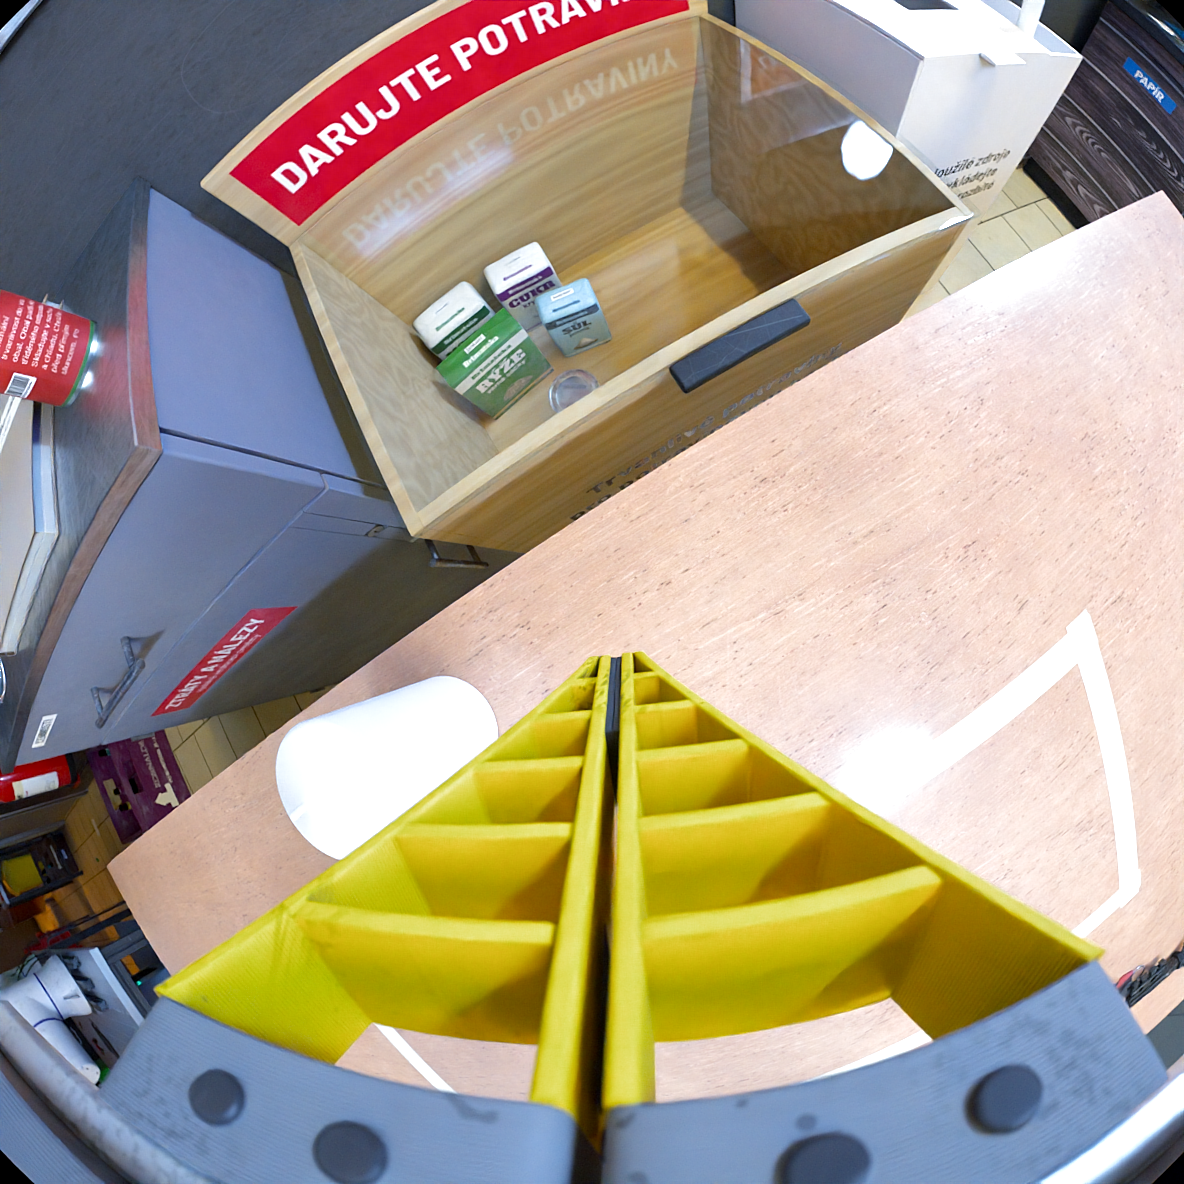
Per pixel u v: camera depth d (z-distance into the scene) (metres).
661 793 0.058
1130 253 0.194
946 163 0.422
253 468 0.316
